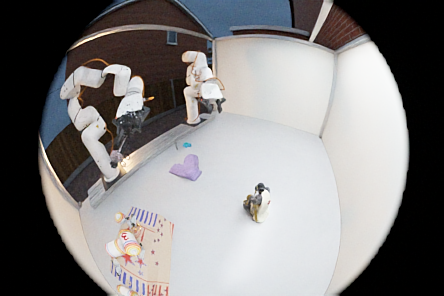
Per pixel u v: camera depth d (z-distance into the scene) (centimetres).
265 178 53.5
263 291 13.5
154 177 52.8
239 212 39.9
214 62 102.7
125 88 32.5
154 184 49.2
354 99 31.9
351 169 33.1
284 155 67.8
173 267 20.8
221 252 27.3
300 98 85.5
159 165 60.3
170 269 19.9
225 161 63.9
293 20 253.9
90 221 21.1
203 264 23.4
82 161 128.6
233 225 35.6
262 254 25.7
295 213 36.7
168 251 23.8
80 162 122.5
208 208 41.3
